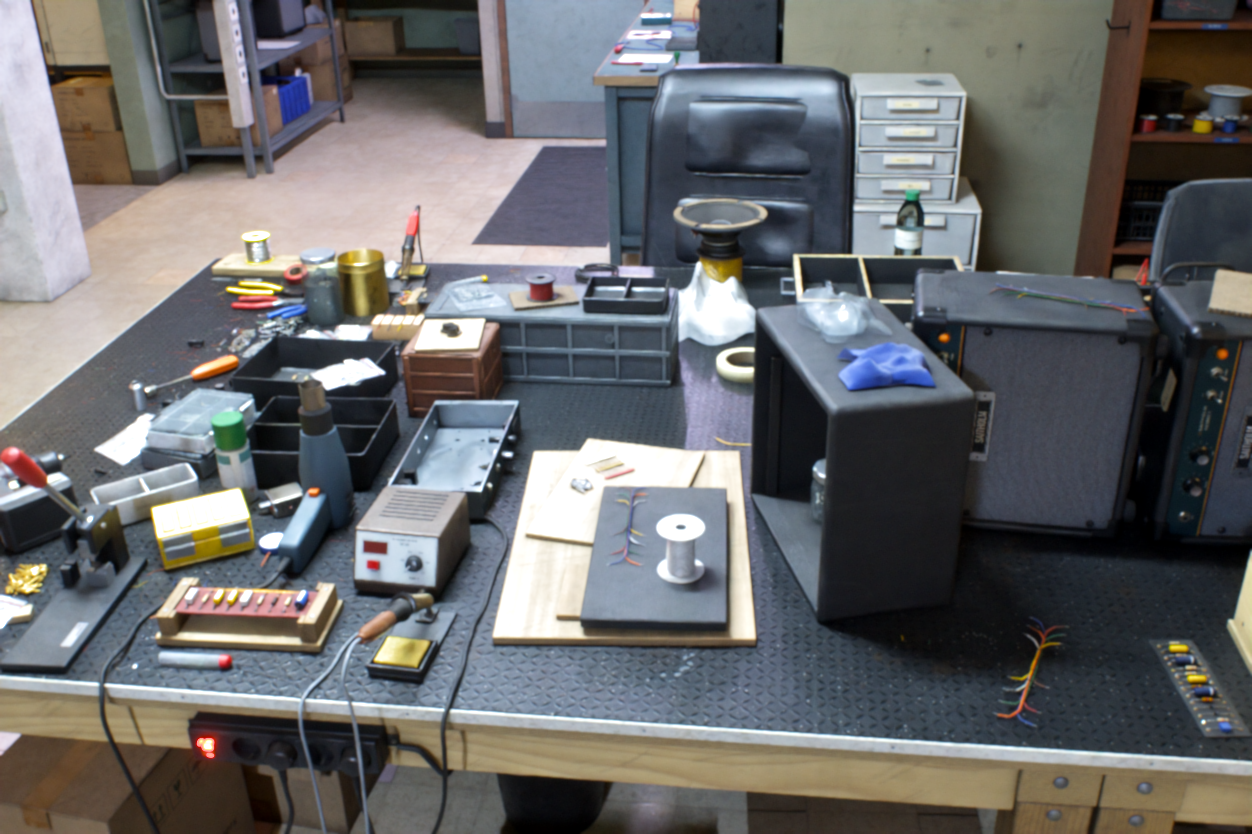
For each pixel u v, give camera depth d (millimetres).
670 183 3042
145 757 1955
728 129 2975
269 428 2002
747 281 2721
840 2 4146
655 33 5579
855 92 4277
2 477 1890
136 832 1907
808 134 2948
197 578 1635
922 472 1503
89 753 1964
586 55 7096
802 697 1457
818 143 2944
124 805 1871
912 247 2648
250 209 6185
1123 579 1660
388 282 2764
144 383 2302
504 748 1513
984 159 4326
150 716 1566
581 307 2240
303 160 7031
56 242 5069
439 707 1456
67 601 1644
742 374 2240
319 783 2339
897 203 3969
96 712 1575
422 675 1500
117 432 2121
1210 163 4209
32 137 4874
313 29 7573
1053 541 1749
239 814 2215
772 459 1822
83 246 5269
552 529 1769
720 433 2071
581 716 1435
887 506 1516
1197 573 1669
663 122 2994
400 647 1528
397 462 2002
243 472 1863
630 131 4939
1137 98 4002
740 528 1777
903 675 1489
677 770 1494
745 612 1593
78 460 2031
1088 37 4096
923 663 1509
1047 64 4153
